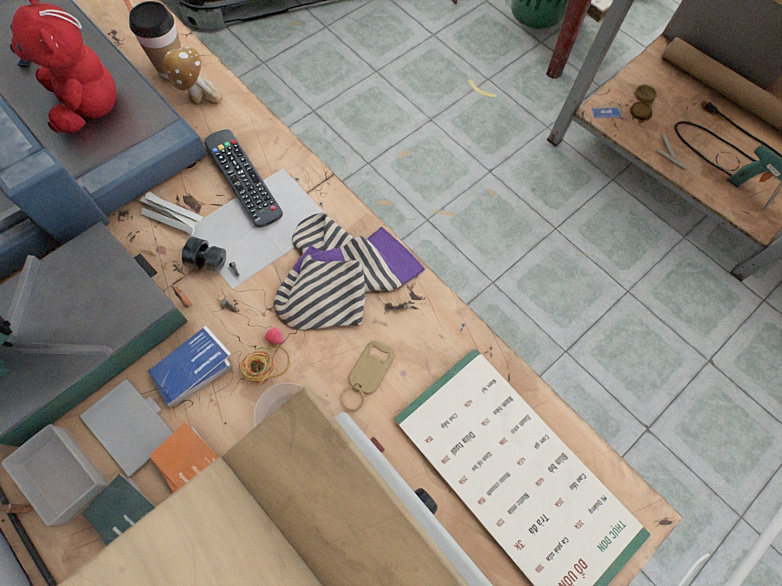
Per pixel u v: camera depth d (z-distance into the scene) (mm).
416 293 744
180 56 777
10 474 629
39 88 797
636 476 655
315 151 1799
